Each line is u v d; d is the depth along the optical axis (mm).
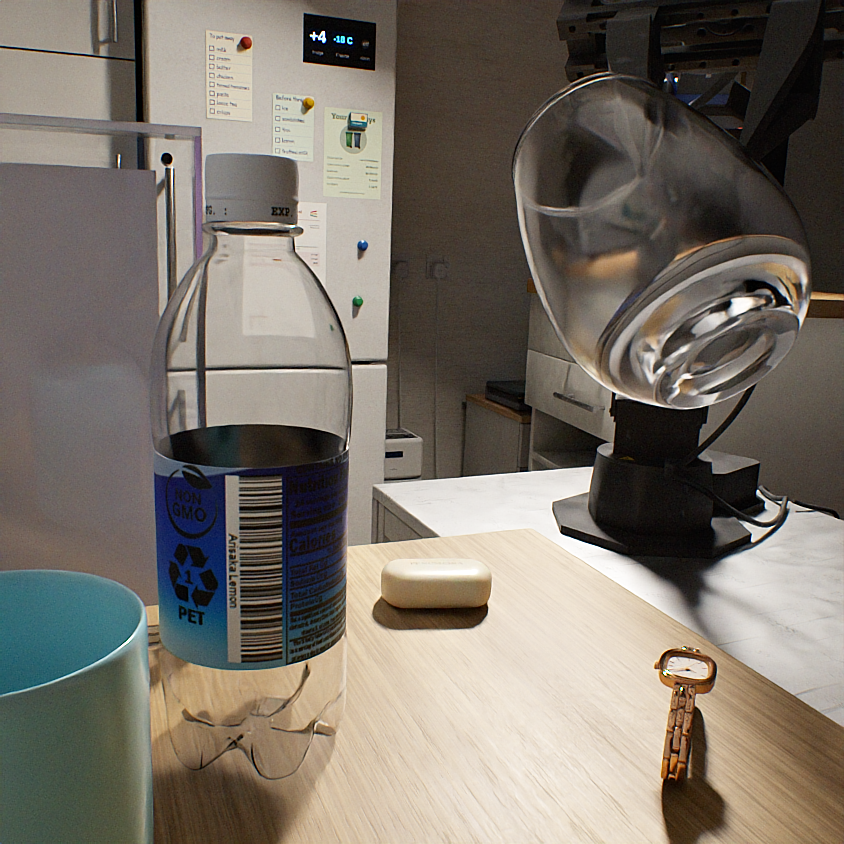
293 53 1936
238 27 1880
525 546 557
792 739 339
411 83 2725
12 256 350
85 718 171
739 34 397
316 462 282
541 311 2242
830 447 1756
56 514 377
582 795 300
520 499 1009
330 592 299
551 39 2878
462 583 444
